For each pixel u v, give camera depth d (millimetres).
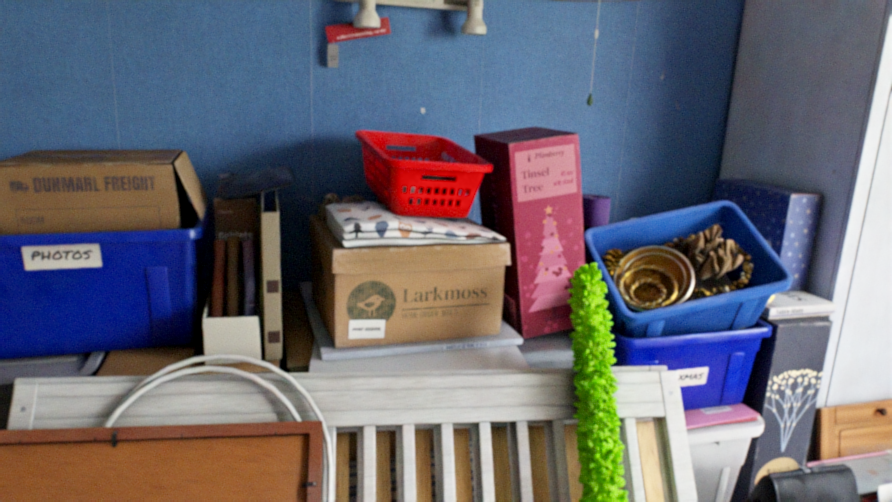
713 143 2317
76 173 1391
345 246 1439
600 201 2009
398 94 1962
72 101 1727
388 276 1480
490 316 1597
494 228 1762
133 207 1442
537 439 1466
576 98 2126
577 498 1431
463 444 1440
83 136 1755
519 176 1579
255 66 1831
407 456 1327
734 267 1657
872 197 1831
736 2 2200
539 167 1587
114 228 1441
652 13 2125
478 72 2013
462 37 1972
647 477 1469
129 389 1294
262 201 1539
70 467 1192
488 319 1597
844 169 1837
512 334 1630
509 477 1427
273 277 1448
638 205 2295
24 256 1382
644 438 1500
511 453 1379
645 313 1559
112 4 1696
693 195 2349
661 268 1666
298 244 1993
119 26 1713
